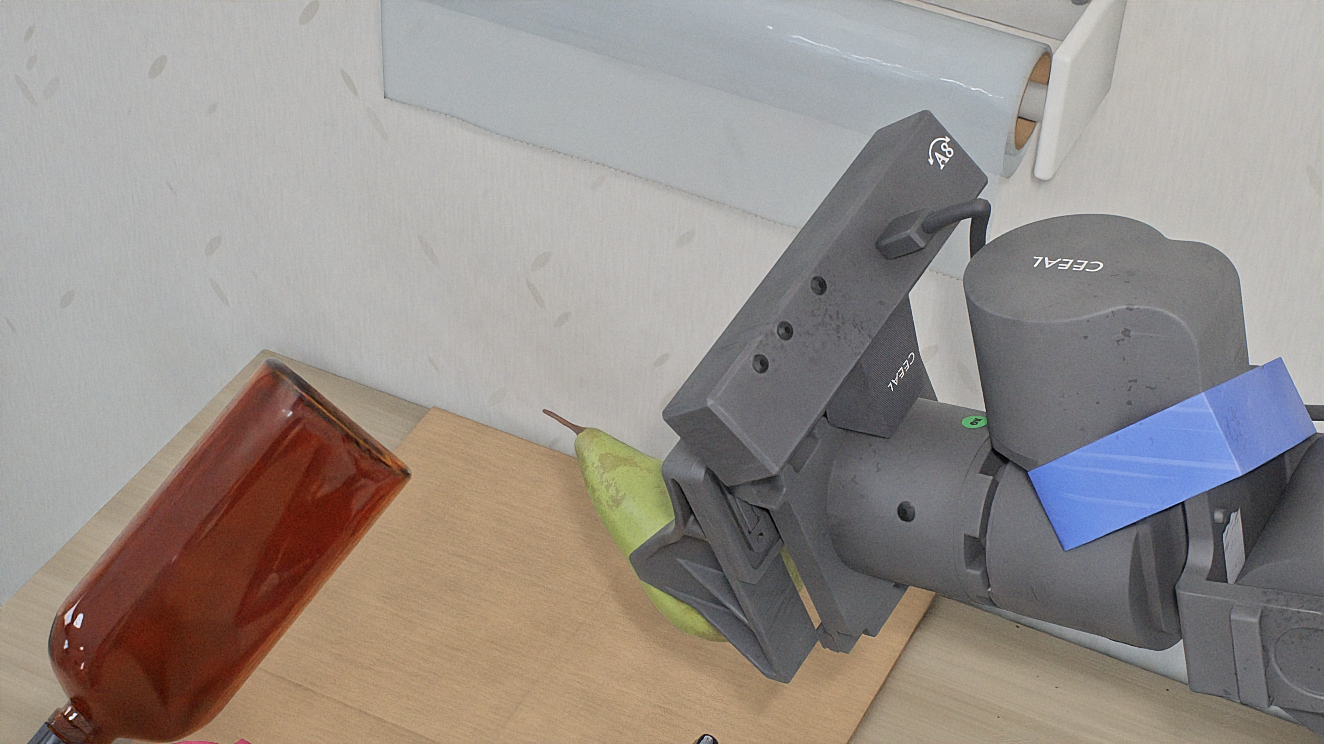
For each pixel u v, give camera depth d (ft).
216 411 4.394
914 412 2.427
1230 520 2.200
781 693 3.898
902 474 2.379
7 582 5.458
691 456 2.383
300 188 4.306
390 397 4.442
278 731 3.794
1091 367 2.133
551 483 4.260
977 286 2.189
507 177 4.066
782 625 2.545
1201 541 2.176
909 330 2.336
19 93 4.502
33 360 4.946
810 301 2.237
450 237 4.206
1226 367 2.163
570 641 3.968
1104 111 3.469
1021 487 2.303
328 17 4.044
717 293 4.000
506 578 4.074
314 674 3.890
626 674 3.917
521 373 4.318
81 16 4.311
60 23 4.345
